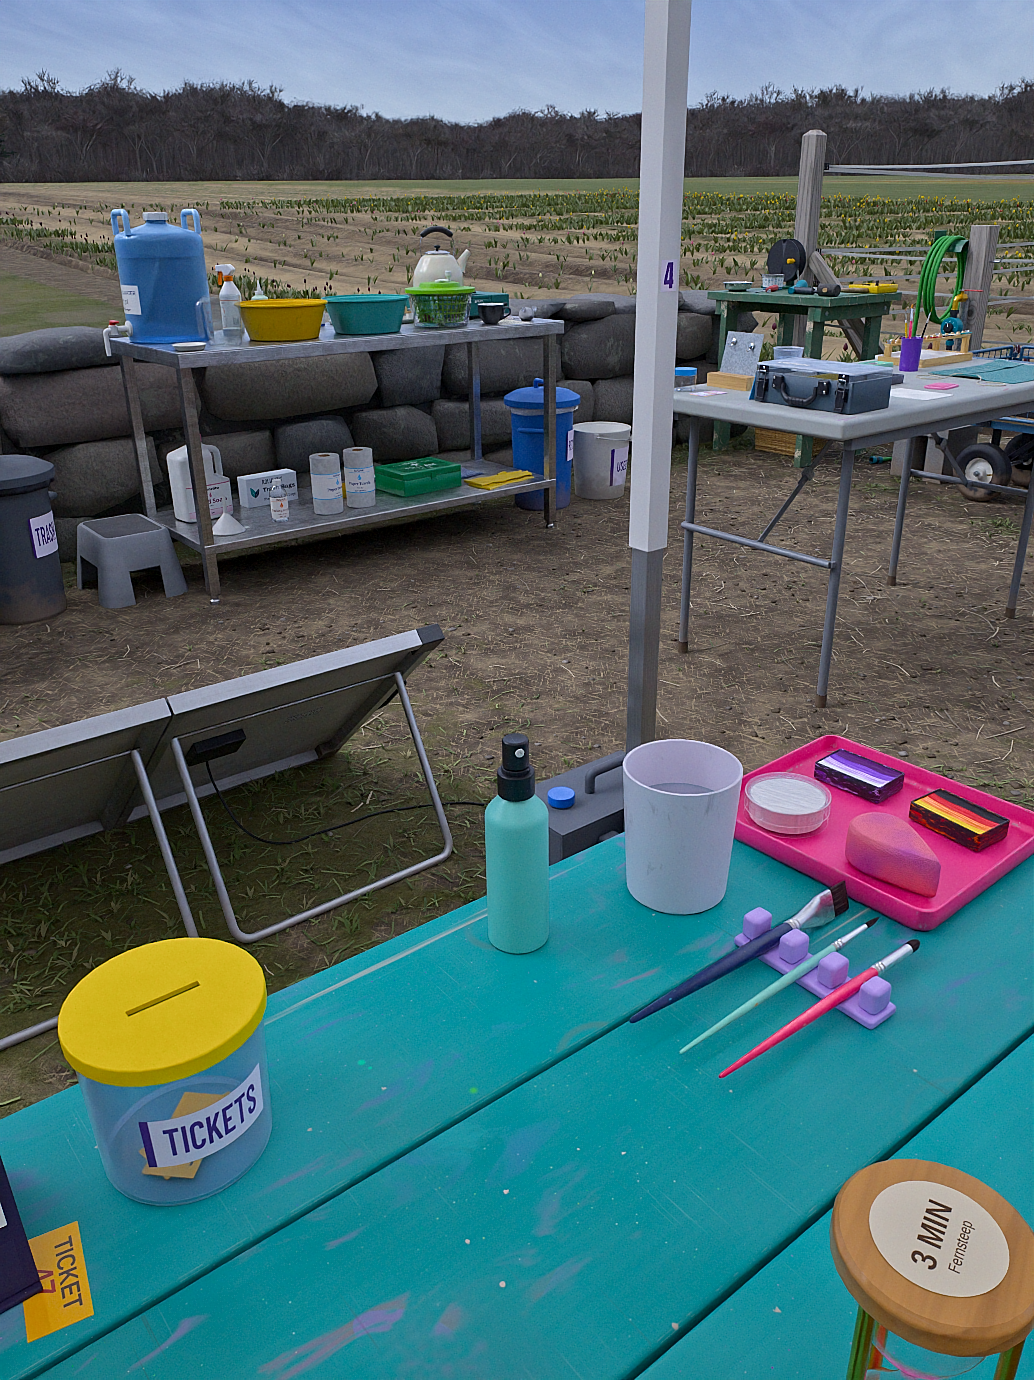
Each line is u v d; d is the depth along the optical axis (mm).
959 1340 295
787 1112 531
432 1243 466
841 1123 525
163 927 1892
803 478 2761
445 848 2077
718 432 5612
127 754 1773
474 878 2021
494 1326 431
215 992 488
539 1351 421
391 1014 600
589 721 2645
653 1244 464
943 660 2978
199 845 2140
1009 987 615
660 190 1366
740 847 755
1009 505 4544
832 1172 498
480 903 697
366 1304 440
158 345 3333
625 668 2953
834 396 2390
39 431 3744
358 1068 563
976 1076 557
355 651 1865
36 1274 447
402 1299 442
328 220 25061
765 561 3850
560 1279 449
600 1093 544
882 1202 332
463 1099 542
